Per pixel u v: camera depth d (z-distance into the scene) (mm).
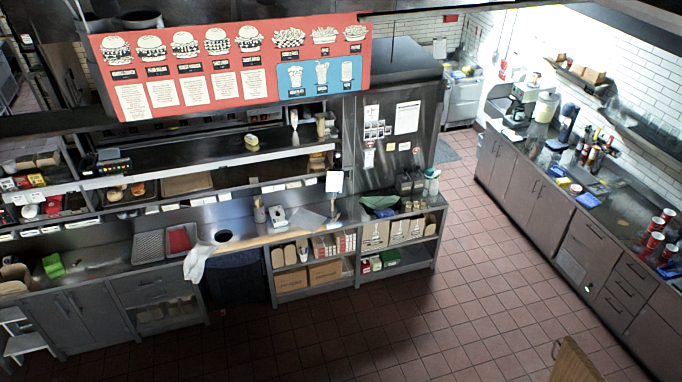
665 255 3433
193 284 3566
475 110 6466
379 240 3971
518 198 4806
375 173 3928
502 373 3631
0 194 2982
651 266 3388
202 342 3820
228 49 2864
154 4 4072
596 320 4043
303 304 4143
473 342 3855
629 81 4010
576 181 4224
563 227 4209
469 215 5154
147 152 3376
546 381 3581
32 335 3608
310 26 2937
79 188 3139
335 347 3797
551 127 5016
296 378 3575
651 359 3517
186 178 3598
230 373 3601
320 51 3067
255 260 3645
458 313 4085
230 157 3358
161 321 3784
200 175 3660
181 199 3458
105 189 3476
